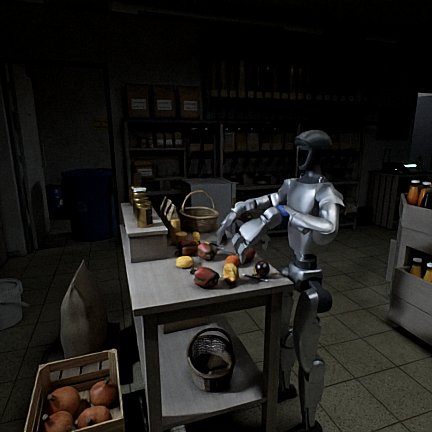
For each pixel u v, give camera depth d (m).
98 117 5.861
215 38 3.817
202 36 3.766
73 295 1.663
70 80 5.592
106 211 4.203
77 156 5.895
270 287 1.222
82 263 1.895
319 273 1.363
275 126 4.282
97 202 4.100
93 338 1.743
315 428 1.463
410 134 5.073
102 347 1.843
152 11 3.016
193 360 1.593
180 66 3.763
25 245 3.717
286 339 1.569
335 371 1.885
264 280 1.266
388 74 4.695
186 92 3.643
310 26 3.539
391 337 2.202
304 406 1.414
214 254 1.460
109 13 3.418
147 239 1.447
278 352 1.345
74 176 3.912
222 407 1.334
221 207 3.214
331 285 2.966
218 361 1.601
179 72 3.774
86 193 4.028
